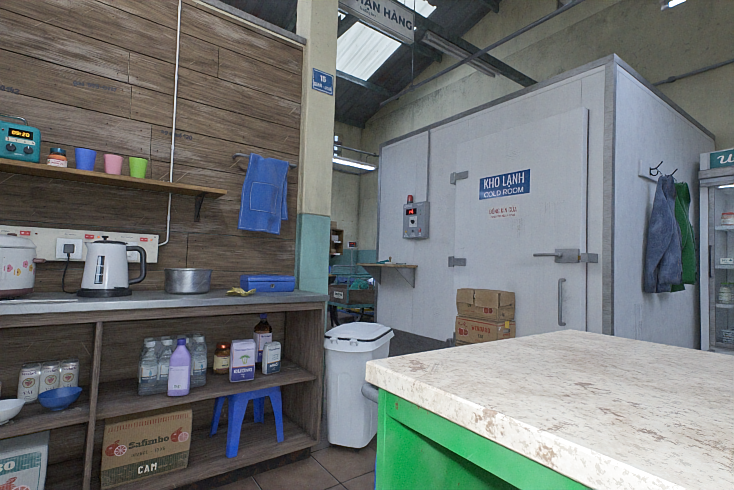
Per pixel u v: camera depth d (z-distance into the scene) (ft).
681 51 12.888
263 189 6.649
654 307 8.788
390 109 25.375
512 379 1.622
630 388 1.570
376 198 26.109
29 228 5.019
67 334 5.265
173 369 4.992
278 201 6.870
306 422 6.253
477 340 8.535
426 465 1.925
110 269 4.857
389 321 12.743
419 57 21.818
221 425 6.397
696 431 1.177
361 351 6.075
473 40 19.996
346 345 6.174
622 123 7.861
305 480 5.439
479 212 9.678
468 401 1.343
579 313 7.602
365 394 1.933
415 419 1.607
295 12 17.338
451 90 21.042
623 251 7.812
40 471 4.239
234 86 6.728
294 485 5.313
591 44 15.198
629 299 7.950
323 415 7.692
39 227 5.153
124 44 5.765
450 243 10.751
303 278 7.337
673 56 13.051
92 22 5.543
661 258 8.283
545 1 16.880
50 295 4.826
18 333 4.979
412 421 1.621
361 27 19.388
